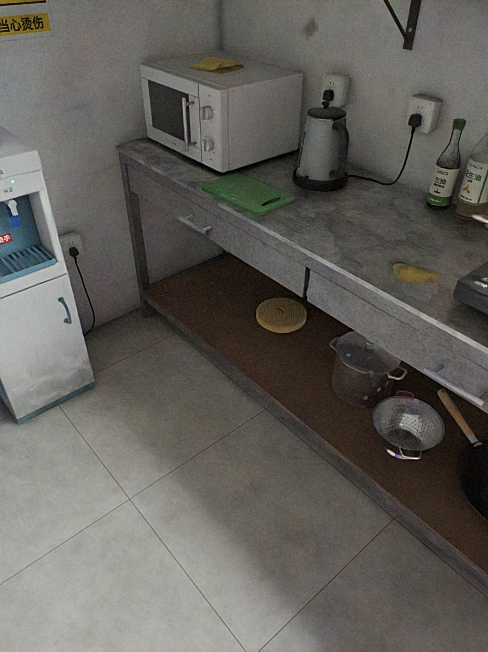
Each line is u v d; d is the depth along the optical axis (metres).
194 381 2.063
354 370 1.654
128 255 2.253
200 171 1.718
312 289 1.382
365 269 1.249
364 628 1.352
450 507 1.456
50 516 1.593
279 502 1.640
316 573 1.464
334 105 1.690
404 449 1.488
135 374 2.091
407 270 1.246
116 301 2.335
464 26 1.326
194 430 1.866
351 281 1.249
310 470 1.737
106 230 2.116
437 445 1.627
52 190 1.880
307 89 1.803
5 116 1.655
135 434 1.849
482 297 1.078
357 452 1.602
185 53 1.964
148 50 1.862
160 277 2.441
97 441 1.822
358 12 1.536
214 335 2.042
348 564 1.485
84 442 1.818
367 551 1.516
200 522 1.583
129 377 2.077
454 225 1.435
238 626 1.352
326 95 1.672
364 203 1.539
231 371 1.939
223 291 2.283
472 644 1.325
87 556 1.495
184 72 1.678
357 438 1.645
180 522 1.582
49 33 1.621
